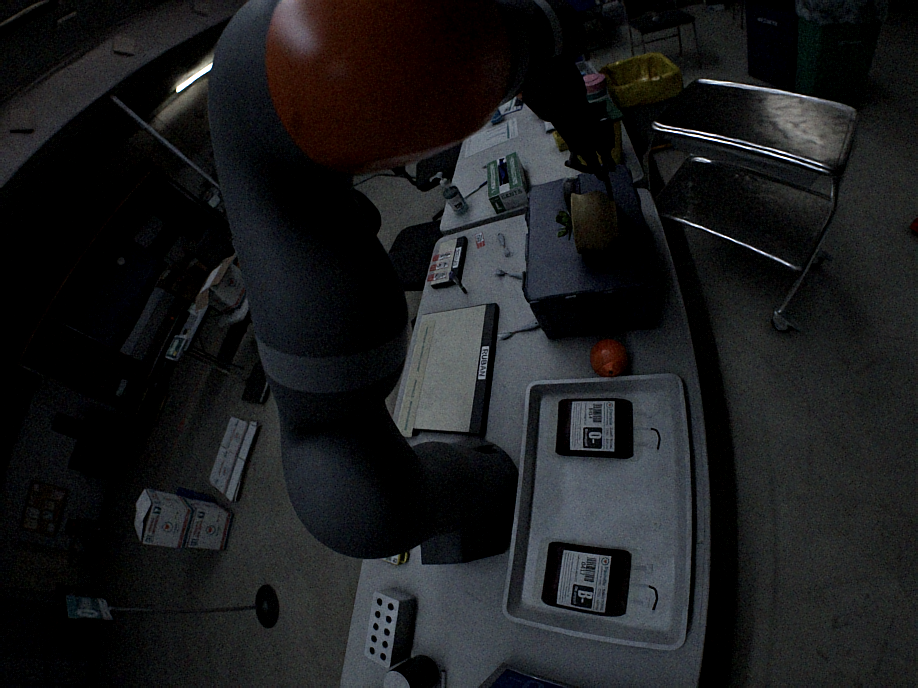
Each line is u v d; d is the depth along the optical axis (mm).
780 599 608
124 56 2339
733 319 1118
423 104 128
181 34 2938
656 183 1640
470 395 749
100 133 4050
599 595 411
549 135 1146
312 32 99
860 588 461
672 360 567
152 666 1843
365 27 99
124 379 4211
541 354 730
